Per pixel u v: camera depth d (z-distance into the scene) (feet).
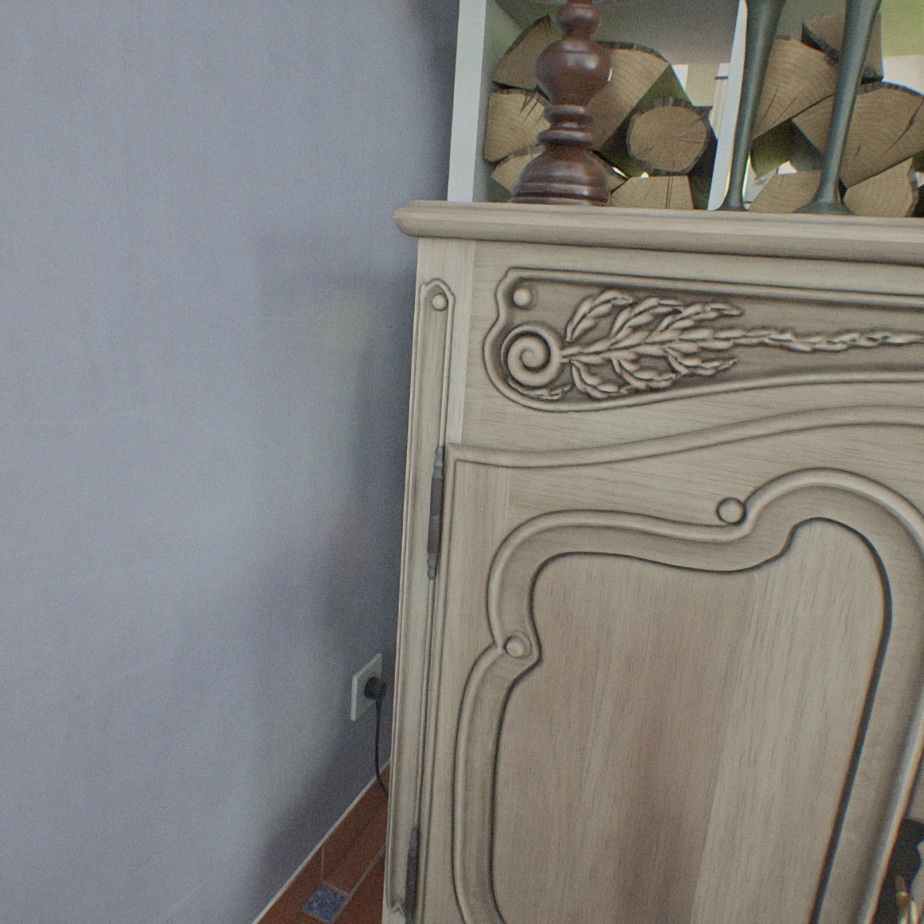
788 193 2.926
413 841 2.487
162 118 2.049
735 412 1.787
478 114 3.338
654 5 3.201
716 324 1.791
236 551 2.684
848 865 1.887
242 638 2.809
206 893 2.874
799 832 1.926
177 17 2.038
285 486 2.901
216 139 2.250
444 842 2.433
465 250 1.999
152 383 2.179
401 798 2.544
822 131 2.841
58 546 1.972
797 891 1.963
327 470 3.172
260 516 2.783
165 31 2.009
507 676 2.212
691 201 3.086
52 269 1.818
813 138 2.859
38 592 1.938
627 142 3.170
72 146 1.812
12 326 1.748
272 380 2.709
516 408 2.033
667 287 1.794
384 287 3.360
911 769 1.736
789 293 1.674
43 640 1.978
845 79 2.191
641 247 1.765
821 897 1.938
